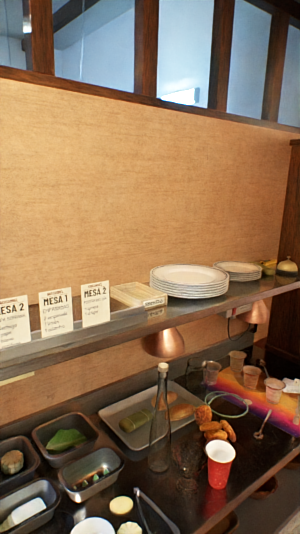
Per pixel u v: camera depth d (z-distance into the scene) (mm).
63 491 947
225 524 1240
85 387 1234
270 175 1621
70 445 1076
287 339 1837
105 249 1155
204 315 1045
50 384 1143
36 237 1002
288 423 1237
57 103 954
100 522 827
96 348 823
